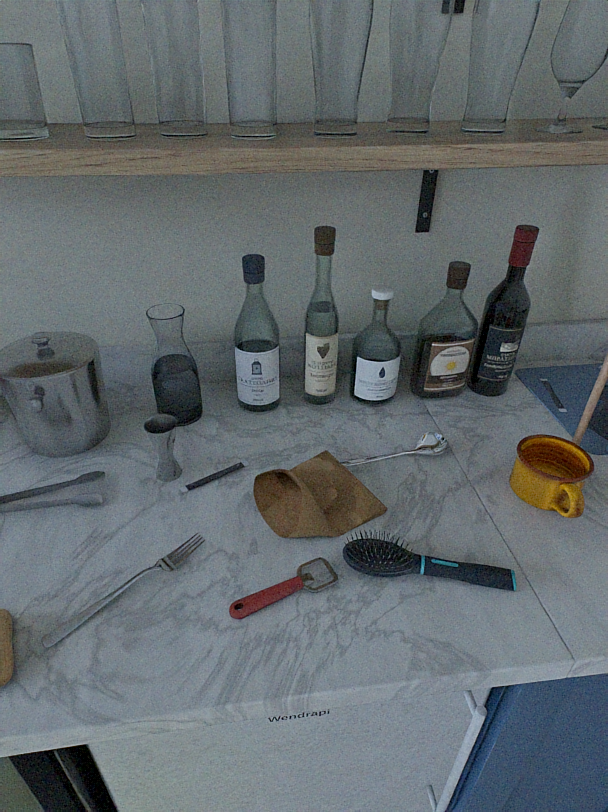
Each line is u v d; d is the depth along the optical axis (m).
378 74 0.765
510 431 0.880
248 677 0.537
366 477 0.784
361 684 0.532
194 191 0.822
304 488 0.682
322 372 0.889
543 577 0.641
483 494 0.757
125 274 0.882
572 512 0.673
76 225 0.828
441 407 0.937
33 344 0.782
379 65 0.759
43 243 0.837
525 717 0.666
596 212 0.931
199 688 0.528
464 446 0.846
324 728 0.656
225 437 0.861
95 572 0.642
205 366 0.981
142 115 0.755
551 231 0.940
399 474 0.790
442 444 0.833
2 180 0.779
